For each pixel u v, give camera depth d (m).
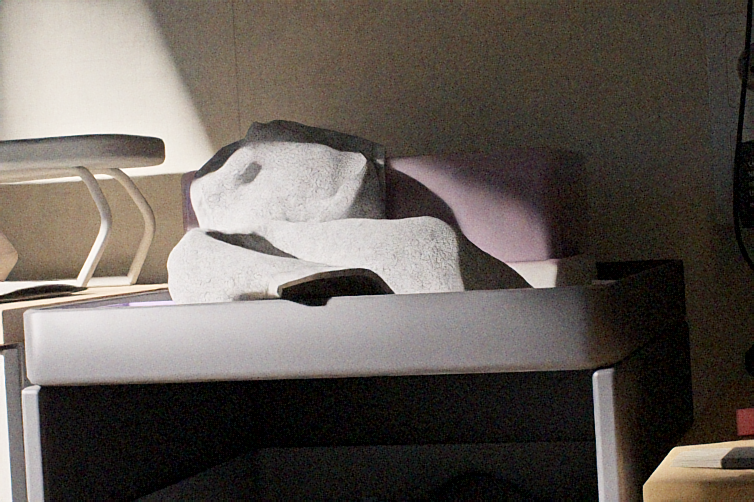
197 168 1.398
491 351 0.944
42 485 1.023
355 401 1.339
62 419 1.046
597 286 0.934
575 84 1.315
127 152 1.287
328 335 0.969
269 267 0.971
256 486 1.340
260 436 1.360
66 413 1.051
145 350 0.998
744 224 1.240
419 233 1.052
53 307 1.062
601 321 0.933
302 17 1.371
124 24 1.411
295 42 1.373
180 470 1.214
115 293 1.228
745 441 0.949
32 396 1.023
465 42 1.337
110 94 1.416
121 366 1.003
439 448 1.315
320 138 1.197
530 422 1.303
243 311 0.982
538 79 1.322
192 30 1.396
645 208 1.303
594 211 1.314
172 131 1.403
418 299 0.955
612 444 0.932
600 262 1.295
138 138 1.307
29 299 1.207
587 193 1.315
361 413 1.338
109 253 1.420
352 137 1.191
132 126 1.412
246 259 0.983
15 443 1.080
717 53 1.278
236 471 1.301
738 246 1.286
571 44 1.315
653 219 1.302
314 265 0.980
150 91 1.407
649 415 1.046
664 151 1.298
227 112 1.390
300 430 1.351
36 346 1.017
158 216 1.408
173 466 1.203
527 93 1.325
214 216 1.177
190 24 1.396
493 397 1.310
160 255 1.408
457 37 1.338
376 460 1.328
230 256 0.992
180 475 1.214
